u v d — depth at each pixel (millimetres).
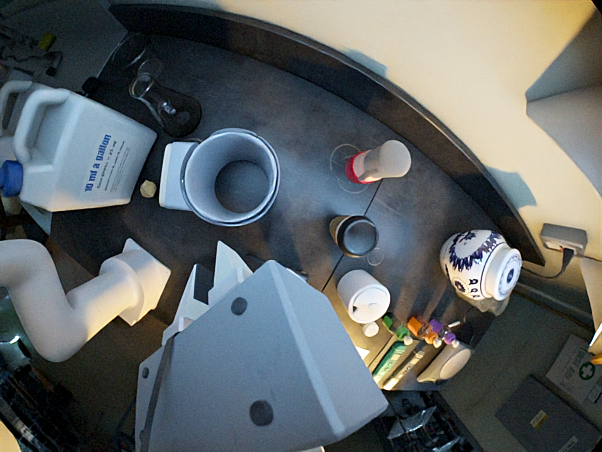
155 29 259
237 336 51
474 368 1065
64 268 1173
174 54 299
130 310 304
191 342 61
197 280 118
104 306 214
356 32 191
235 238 375
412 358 447
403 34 158
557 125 79
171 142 335
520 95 119
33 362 1295
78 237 339
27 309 91
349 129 360
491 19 71
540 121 100
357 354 59
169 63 302
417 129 314
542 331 674
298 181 368
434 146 329
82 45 241
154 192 333
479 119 208
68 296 174
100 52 262
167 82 310
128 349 1351
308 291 70
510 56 90
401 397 1734
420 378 474
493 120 188
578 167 61
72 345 135
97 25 216
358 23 173
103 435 1690
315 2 161
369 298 329
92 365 1361
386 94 271
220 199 361
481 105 182
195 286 112
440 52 152
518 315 938
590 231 136
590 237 142
